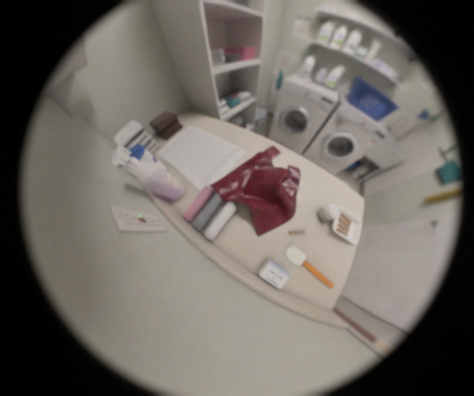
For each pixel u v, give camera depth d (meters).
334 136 0.959
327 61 0.702
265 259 0.301
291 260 0.291
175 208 0.368
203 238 0.298
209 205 0.332
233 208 0.335
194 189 0.403
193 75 0.433
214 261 0.228
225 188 0.361
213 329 0.068
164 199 0.358
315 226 0.334
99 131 0.300
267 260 0.286
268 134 1.787
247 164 0.440
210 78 0.415
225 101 0.748
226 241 0.326
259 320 0.111
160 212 0.272
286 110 1.097
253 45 0.452
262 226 0.329
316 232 0.325
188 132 0.546
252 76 0.690
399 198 0.584
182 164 0.451
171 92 0.522
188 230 0.273
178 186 0.350
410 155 0.506
